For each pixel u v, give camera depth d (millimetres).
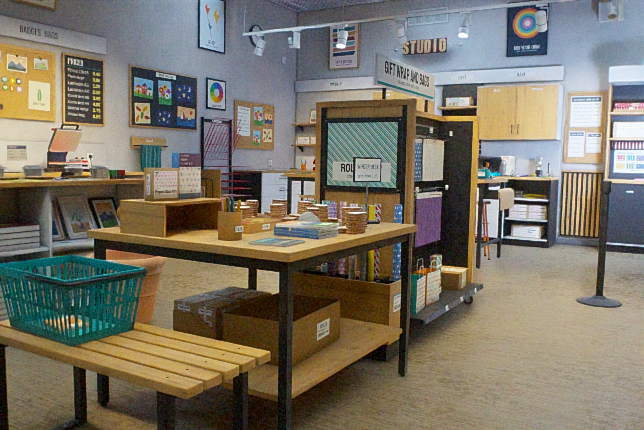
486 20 8373
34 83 5897
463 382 2868
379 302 3120
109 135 6775
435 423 2406
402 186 3326
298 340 2373
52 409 2453
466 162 4404
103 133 6701
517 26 8154
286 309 1980
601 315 4199
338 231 2479
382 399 2646
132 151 7082
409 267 2893
